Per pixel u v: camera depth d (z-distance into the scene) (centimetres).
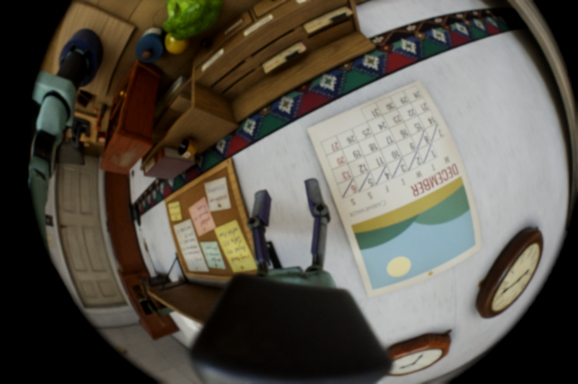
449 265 20.9
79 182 76.4
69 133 20.6
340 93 36.6
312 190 14.8
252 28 29.2
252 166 42.0
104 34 13.0
